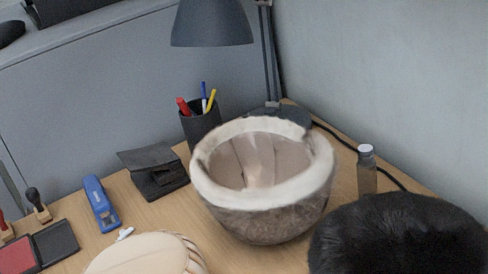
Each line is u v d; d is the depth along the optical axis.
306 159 0.822
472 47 0.680
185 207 0.906
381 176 0.923
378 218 0.651
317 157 0.750
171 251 0.678
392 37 0.805
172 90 1.020
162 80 0.995
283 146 0.848
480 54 0.674
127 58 0.927
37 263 0.828
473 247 0.622
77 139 0.948
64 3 0.892
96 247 0.850
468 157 0.796
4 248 0.850
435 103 0.799
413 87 0.824
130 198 0.942
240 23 0.757
